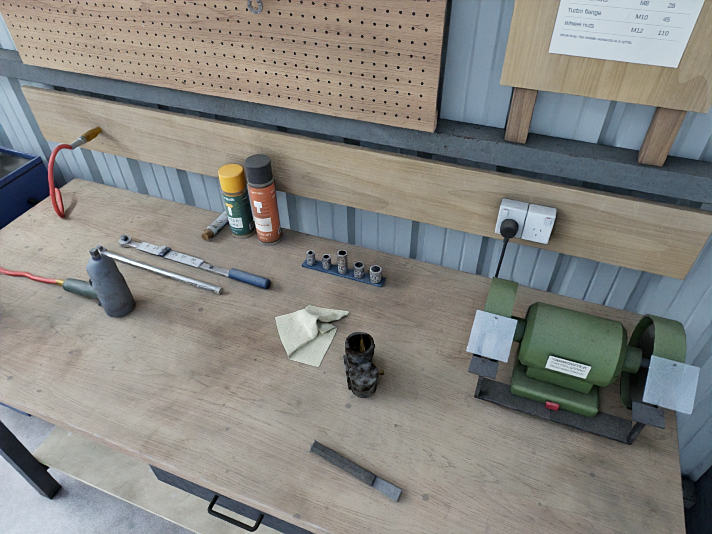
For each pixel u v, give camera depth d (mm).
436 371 1069
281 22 1035
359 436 962
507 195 1115
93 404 1019
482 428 971
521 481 895
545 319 915
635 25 836
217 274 1296
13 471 1848
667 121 925
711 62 832
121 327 1168
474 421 982
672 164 987
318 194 1313
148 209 1506
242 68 1138
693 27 810
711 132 962
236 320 1180
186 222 1458
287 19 1026
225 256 1347
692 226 1008
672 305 1239
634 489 882
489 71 1039
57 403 1021
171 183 1619
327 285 1262
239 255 1349
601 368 883
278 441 956
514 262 1328
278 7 1017
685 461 1579
